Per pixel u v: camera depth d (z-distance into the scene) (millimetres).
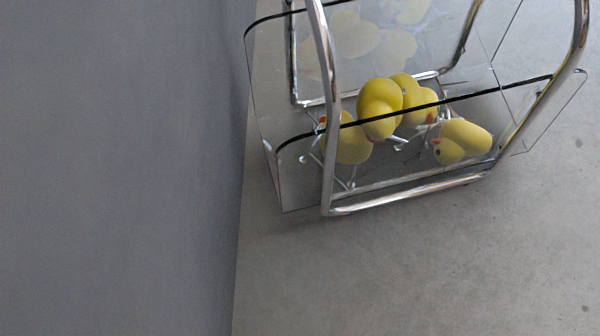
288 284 1020
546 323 995
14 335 253
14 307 252
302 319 1001
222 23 779
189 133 600
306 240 1044
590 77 1138
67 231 306
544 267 1024
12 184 247
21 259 257
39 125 269
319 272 1026
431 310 1004
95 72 336
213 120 740
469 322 997
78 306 324
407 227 1049
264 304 1010
